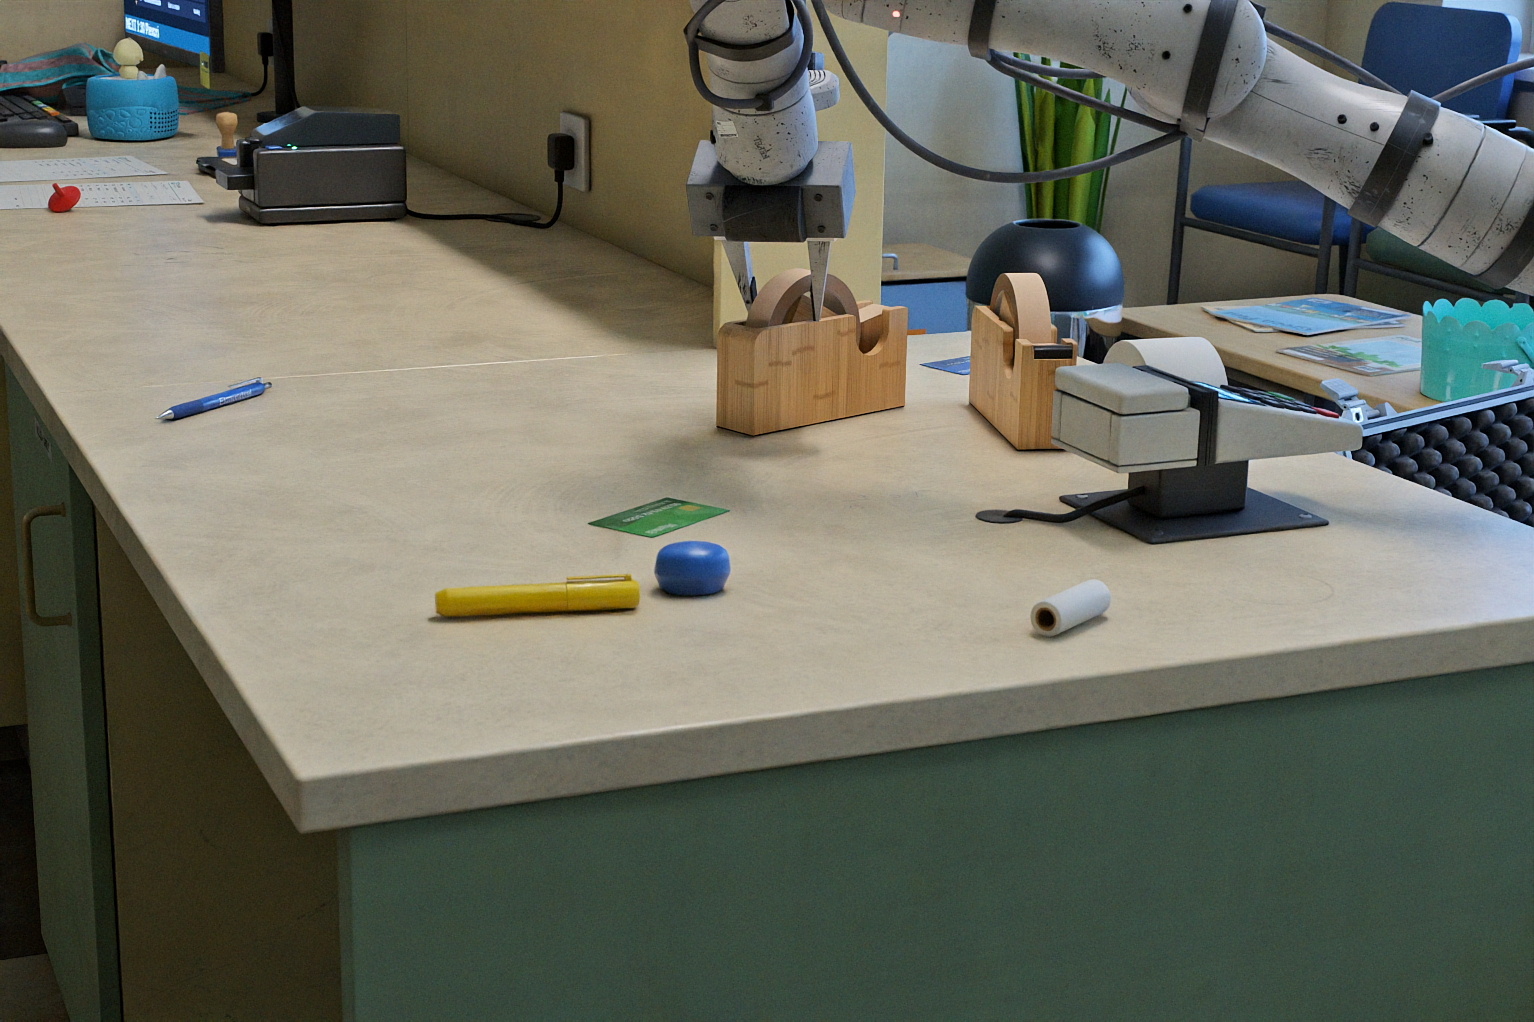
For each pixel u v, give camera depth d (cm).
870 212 220.1
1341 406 287.2
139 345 216.1
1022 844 135.3
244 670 132.1
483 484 171.2
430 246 271.4
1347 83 167.5
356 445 181.6
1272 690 139.0
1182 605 146.3
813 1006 132.5
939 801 132.5
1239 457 161.9
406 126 351.8
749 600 145.8
